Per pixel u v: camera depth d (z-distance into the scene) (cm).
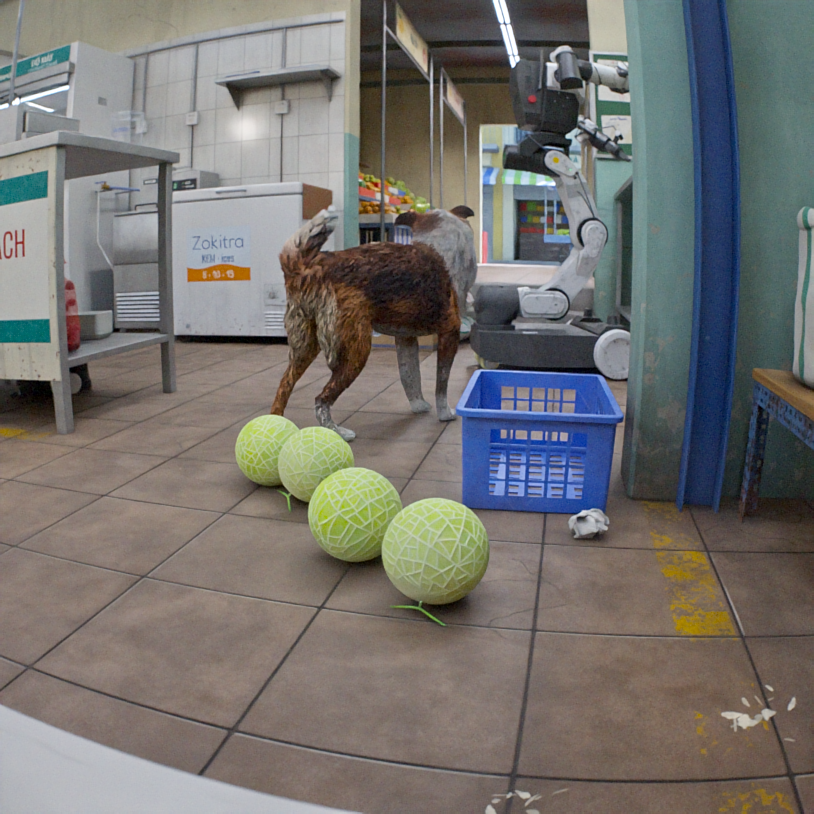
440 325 192.9
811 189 118.1
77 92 368.0
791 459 131.0
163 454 168.8
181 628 87.9
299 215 350.4
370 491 105.2
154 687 73.7
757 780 53.9
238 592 99.3
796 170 118.1
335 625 90.8
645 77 117.8
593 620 90.4
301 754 63.9
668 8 112.8
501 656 82.7
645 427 133.1
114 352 208.0
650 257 125.8
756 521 121.7
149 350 357.9
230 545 116.1
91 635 83.7
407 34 618.0
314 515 106.4
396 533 92.5
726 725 63.9
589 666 79.1
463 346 364.3
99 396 239.4
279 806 29.5
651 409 132.0
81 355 192.2
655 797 54.6
